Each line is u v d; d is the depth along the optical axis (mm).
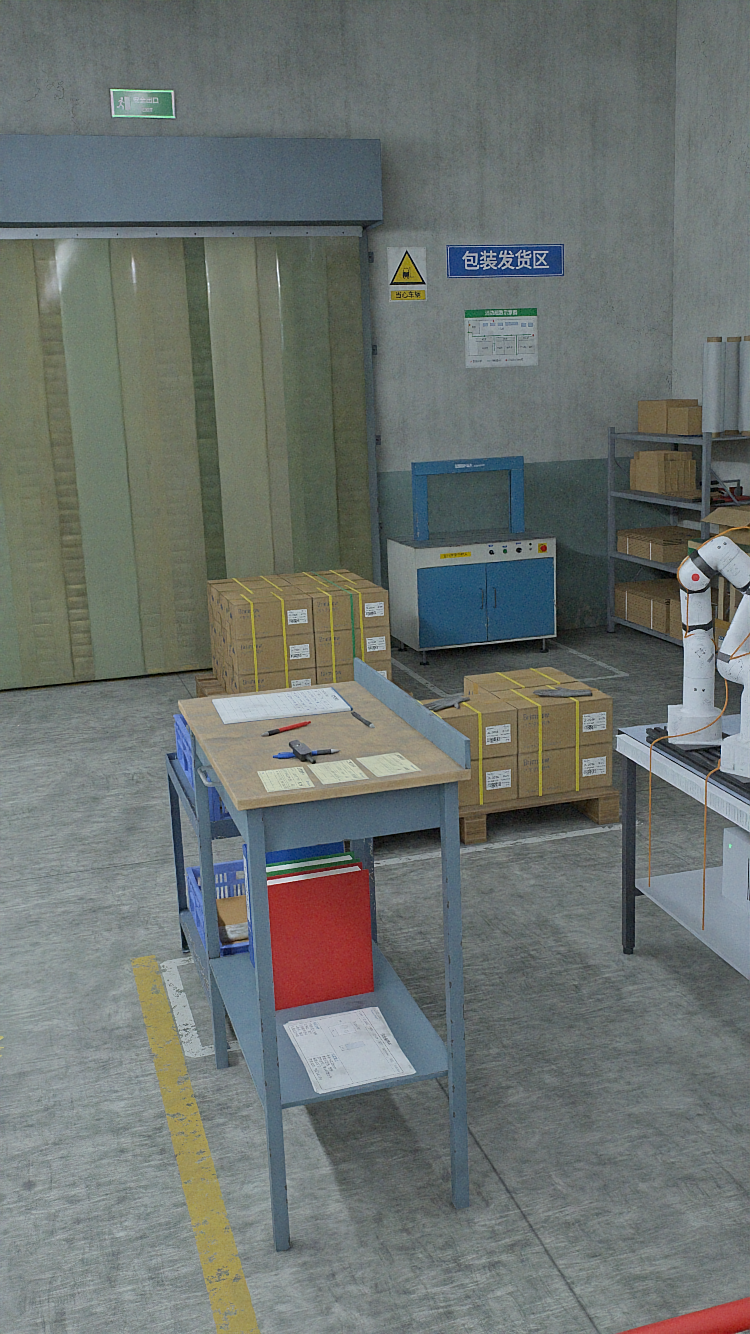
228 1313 2363
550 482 8245
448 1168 2768
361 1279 2438
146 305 7249
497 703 4770
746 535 6471
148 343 7296
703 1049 3207
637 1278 2410
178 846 3837
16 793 5493
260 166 6923
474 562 7529
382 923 4028
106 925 4099
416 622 7508
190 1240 2569
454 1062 2553
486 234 7777
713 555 3185
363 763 2463
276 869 2902
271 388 7548
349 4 7262
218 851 4710
